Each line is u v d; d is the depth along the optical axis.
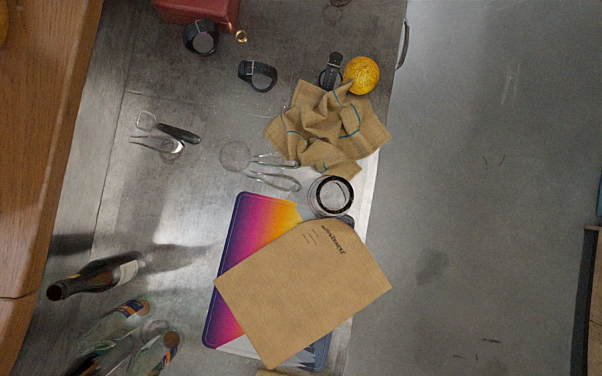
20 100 0.521
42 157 0.517
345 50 0.710
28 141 0.518
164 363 0.578
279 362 0.669
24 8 0.529
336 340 0.678
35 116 0.520
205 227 0.690
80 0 0.530
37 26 0.528
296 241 0.680
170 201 0.693
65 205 0.593
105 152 0.680
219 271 0.683
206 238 0.689
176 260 0.686
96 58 0.604
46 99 0.522
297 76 0.707
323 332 0.669
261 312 0.673
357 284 0.679
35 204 0.513
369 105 0.699
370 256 0.677
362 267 0.679
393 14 0.714
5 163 0.516
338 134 0.668
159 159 0.697
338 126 0.669
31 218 0.512
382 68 0.708
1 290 0.506
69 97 0.531
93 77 0.606
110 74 0.652
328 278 0.677
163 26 0.712
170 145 0.699
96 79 0.615
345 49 0.710
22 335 0.532
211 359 0.676
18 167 0.516
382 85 0.706
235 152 0.698
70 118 0.541
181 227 0.690
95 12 0.554
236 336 0.676
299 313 0.672
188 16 0.663
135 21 0.700
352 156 0.689
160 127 0.684
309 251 0.680
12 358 0.529
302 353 0.674
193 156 0.698
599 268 1.467
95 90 0.618
